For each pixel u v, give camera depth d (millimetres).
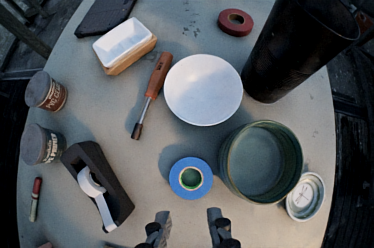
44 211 247
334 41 94
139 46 280
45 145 218
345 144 1026
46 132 231
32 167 273
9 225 968
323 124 262
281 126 196
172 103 245
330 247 806
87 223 242
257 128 249
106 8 346
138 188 256
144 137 277
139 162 267
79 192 257
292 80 179
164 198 250
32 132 215
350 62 1221
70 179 264
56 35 1536
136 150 272
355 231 796
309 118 267
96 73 316
